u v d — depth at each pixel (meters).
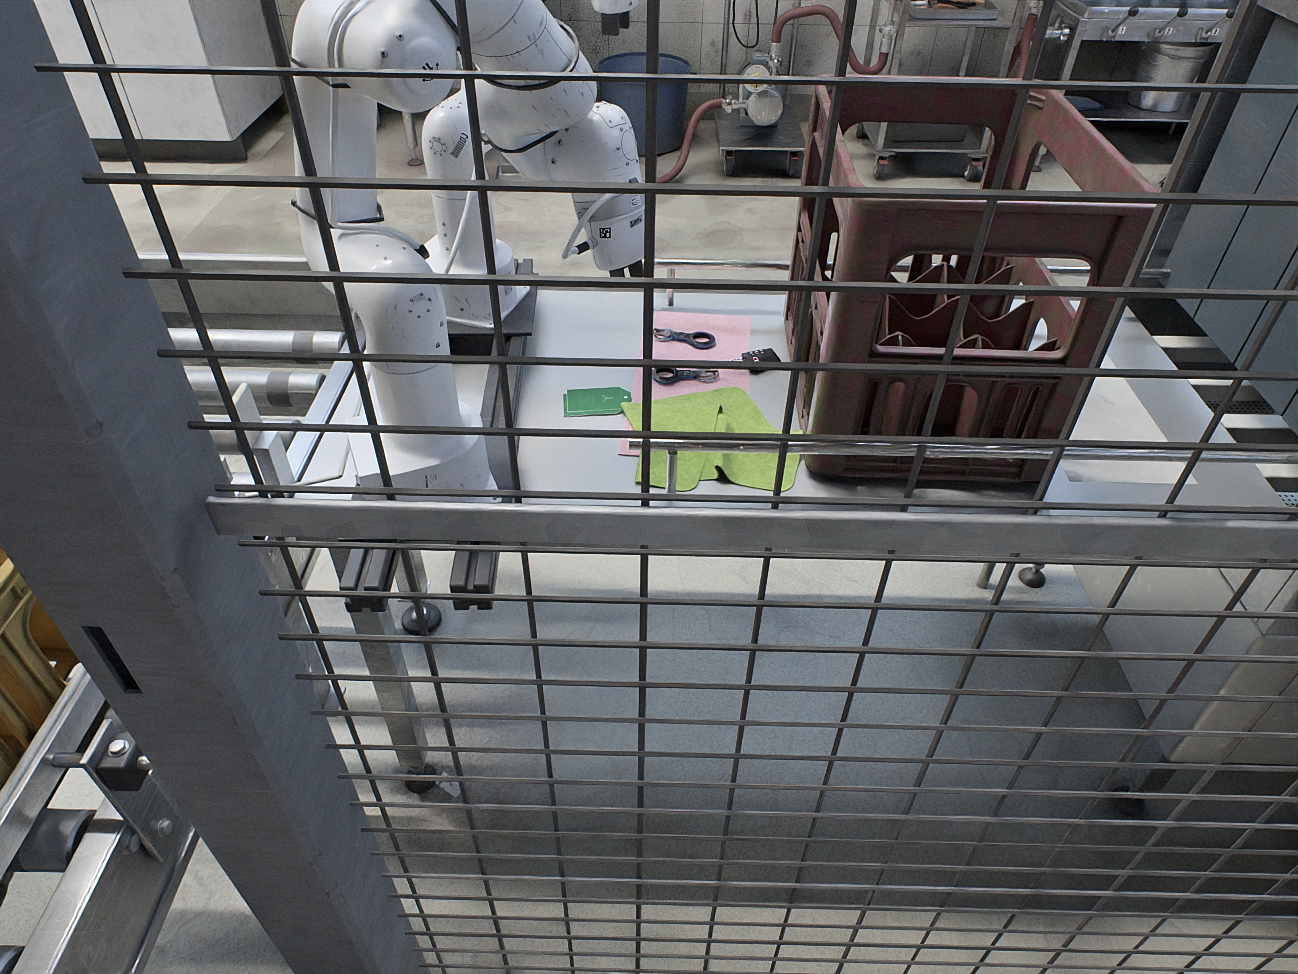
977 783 1.450
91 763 0.660
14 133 0.235
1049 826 1.394
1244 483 1.058
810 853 1.357
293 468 1.060
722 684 0.405
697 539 0.333
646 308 0.277
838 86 0.231
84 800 1.410
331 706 1.241
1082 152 0.978
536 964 1.230
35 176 0.244
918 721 1.540
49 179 0.249
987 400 0.973
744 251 2.927
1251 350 0.283
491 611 1.722
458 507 0.326
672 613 1.723
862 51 3.712
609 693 1.578
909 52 3.711
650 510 0.326
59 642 0.819
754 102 3.259
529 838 1.370
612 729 1.521
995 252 0.848
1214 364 1.484
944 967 1.233
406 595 0.366
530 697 1.570
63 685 0.737
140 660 0.351
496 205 3.188
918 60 3.731
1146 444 0.305
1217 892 1.318
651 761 1.475
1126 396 1.194
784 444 0.312
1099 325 0.892
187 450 0.327
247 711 0.380
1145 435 1.128
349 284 0.793
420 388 0.843
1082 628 1.705
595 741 1.503
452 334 1.214
